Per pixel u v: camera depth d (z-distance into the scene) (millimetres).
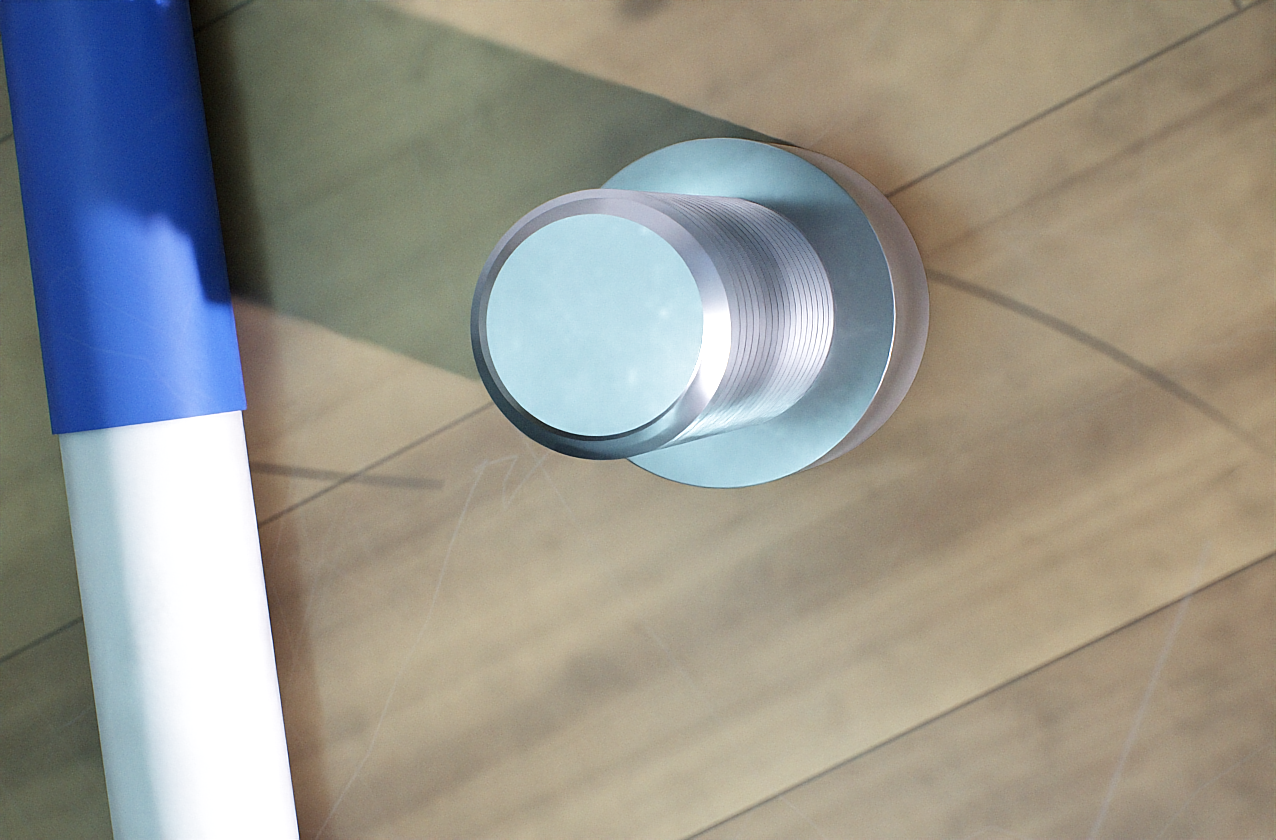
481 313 259
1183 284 312
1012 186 315
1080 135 313
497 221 325
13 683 338
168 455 316
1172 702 314
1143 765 315
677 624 324
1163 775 315
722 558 322
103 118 315
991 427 316
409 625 329
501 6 324
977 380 316
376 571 330
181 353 317
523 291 257
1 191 336
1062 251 314
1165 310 312
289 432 331
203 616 317
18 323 336
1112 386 314
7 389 337
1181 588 313
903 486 318
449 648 328
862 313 297
